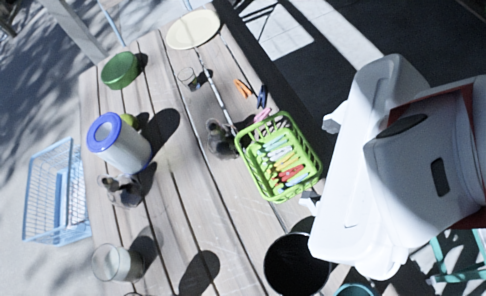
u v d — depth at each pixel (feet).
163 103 2.532
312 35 6.096
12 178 5.366
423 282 1.618
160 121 2.436
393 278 1.656
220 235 1.907
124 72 2.615
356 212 0.734
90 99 2.725
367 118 0.854
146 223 1.999
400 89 0.771
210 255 1.847
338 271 1.719
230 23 2.953
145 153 2.185
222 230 1.923
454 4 6.209
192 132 2.335
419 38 5.750
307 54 5.838
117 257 1.715
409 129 0.479
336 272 1.717
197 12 3.070
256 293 1.704
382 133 0.518
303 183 1.774
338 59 5.681
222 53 2.738
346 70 5.524
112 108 2.604
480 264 3.065
